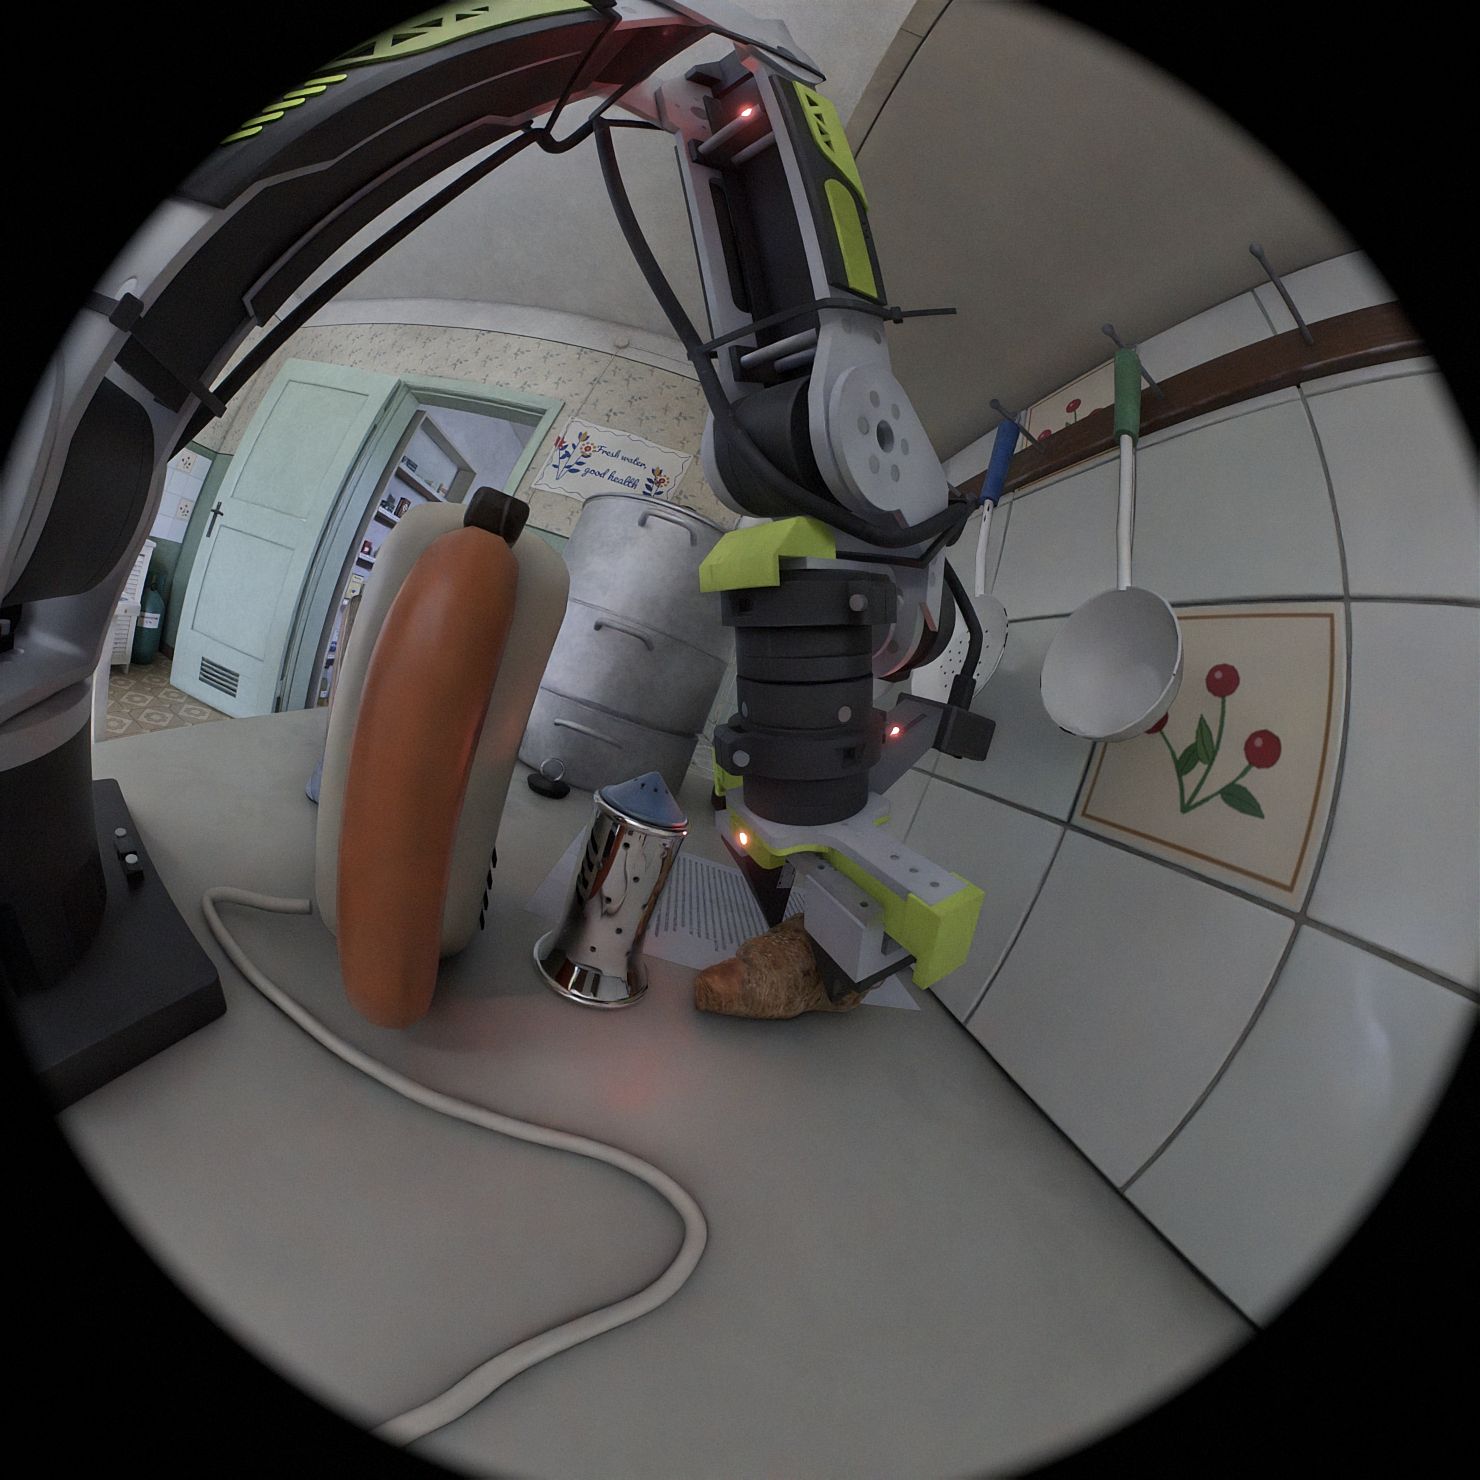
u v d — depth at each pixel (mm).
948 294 250
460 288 1322
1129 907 158
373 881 65
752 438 135
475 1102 89
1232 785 121
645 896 167
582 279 1325
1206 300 90
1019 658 301
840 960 151
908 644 184
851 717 163
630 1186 83
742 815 192
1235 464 118
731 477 153
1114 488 224
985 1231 75
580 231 1001
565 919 169
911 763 205
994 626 277
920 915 121
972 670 214
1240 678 125
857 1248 72
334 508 1484
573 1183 77
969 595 389
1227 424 117
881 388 117
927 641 201
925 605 174
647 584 428
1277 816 93
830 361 106
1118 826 181
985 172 105
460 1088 91
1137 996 131
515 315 1523
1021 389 323
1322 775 74
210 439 993
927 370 365
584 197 801
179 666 1109
